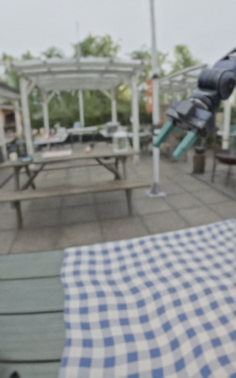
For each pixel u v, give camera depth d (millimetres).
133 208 2725
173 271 609
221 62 439
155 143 480
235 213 2418
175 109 466
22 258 683
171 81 6269
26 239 2069
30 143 4186
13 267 634
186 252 694
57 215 2600
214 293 504
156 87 2597
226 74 403
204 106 429
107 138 9380
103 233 2175
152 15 2225
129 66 3918
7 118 7554
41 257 693
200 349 354
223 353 334
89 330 423
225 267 598
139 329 423
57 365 332
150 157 5746
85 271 627
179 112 429
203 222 2279
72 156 2479
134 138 4638
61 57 20649
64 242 2025
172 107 472
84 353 364
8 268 627
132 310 479
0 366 308
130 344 386
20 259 677
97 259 682
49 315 461
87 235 2145
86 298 521
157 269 624
